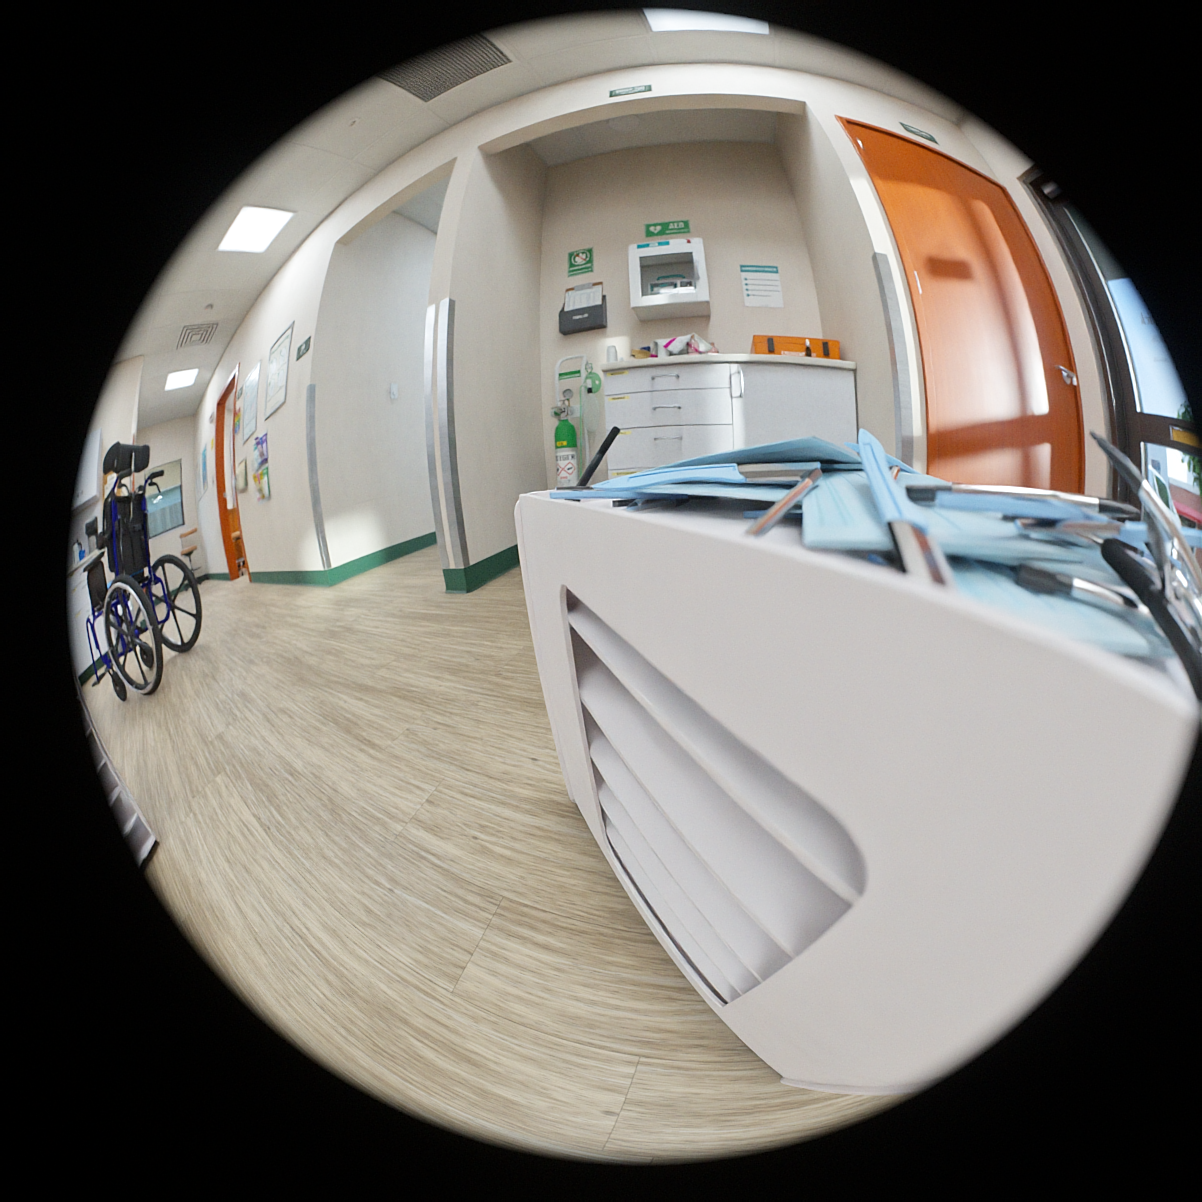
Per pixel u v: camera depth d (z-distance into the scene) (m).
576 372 1.642
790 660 0.066
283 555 1.685
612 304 1.586
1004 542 0.063
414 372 2.036
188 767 0.235
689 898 0.154
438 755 0.518
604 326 1.619
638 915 0.282
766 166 1.016
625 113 0.565
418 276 1.720
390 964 0.159
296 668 0.741
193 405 1.610
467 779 0.474
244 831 0.217
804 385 1.192
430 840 0.353
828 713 0.059
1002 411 0.703
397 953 0.178
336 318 1.210
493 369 1.364
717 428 1.328
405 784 0.442
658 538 0.103
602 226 1.397
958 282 0.574
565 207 1.361
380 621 1.093
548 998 0.175
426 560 2.008
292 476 1.438
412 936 0.208
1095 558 0.051
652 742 0.206
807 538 0.089
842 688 0.055
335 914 0.188
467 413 1.249
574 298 1.586
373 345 1.588
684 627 0.100
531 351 1.654
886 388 0.893
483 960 0.206
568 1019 0.153
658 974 0.210
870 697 0.050
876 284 0.731
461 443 1.243
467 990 0.163
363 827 0.340
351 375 1.497
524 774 0.496
